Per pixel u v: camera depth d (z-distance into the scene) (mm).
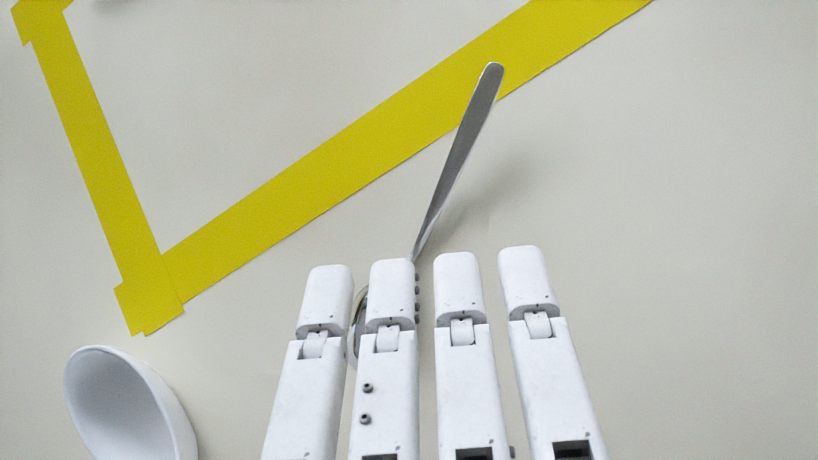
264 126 276
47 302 320
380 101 255
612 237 219
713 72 209
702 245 208
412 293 174
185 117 293
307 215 265
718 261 206
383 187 252
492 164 236
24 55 337
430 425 239
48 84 328
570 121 226
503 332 231
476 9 242
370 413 135
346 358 164
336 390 147
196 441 275
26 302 326
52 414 314
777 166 201
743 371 201
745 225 203
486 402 134
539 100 231
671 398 208
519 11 235
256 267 273
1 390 329
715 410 203
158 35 302
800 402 194
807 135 198
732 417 201
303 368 150
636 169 217
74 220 316
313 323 165
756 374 200
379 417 134
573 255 223
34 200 328
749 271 202
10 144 337
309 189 265
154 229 296
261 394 268
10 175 336
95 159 312
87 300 309
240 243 277
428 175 246
